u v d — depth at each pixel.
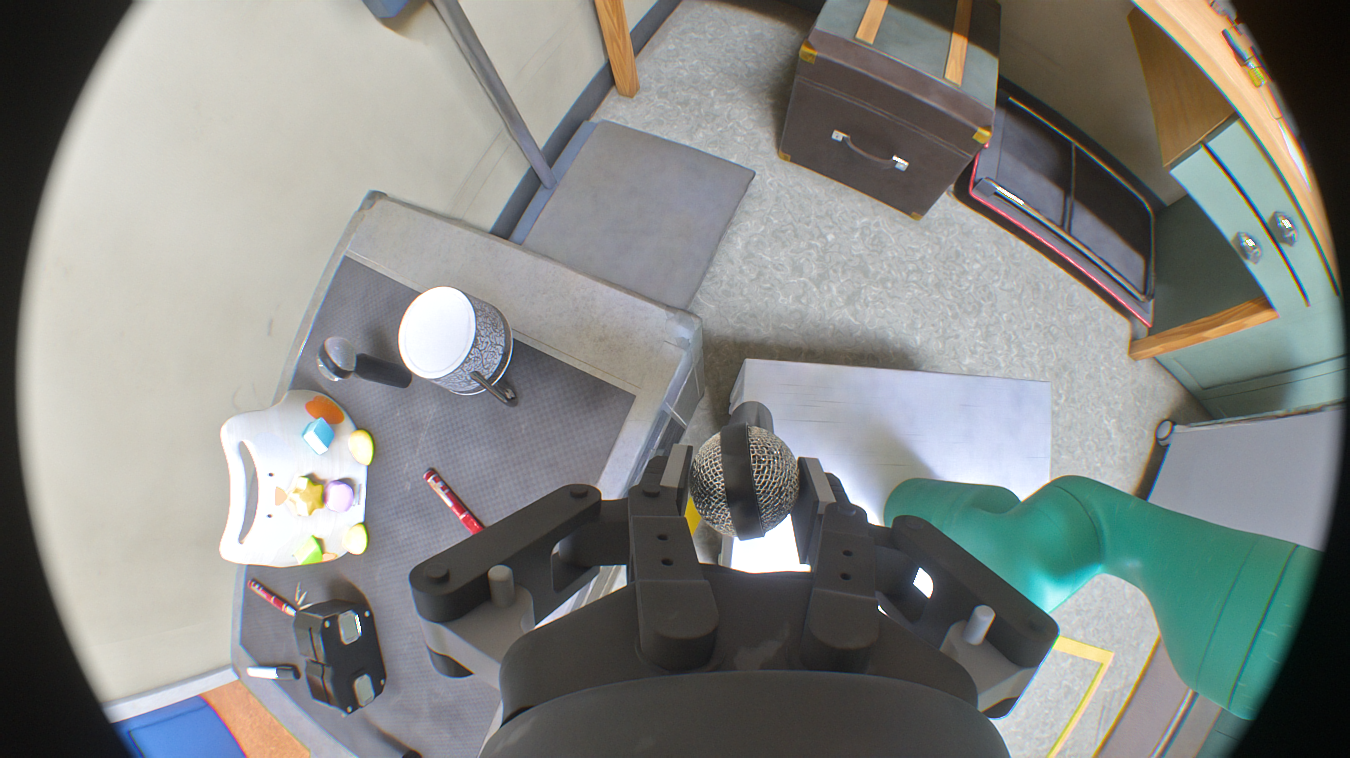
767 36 1.182
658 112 1.154
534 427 0.432
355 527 0.411
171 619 0.384
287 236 0.507
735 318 1.066
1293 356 0.441
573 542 0.121
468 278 0.456
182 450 0.413
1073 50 0.767
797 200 1.099
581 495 0.121
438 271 0.460
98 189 0.172
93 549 0.228
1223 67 0.205
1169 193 0.899
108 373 0.258
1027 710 0.875
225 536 0.256
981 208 1.076
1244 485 0.500
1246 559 0.095
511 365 0.442
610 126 1.087
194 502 0.447
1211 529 0.135
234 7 0.229
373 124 0.561
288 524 0.326
